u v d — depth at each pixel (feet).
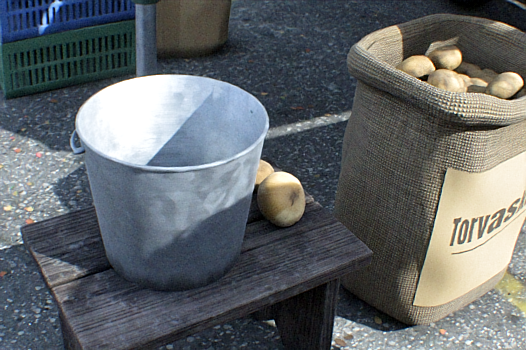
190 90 3.102
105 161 2.510
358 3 8.774
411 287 3.798
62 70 6.560
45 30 5.897
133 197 2.556
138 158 3.187
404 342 3.952
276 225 3.299
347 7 8.606
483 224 3.659
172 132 3.192
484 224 3.663
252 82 6.617
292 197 3.201
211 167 2.493
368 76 3.454
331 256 3.136
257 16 8.098
